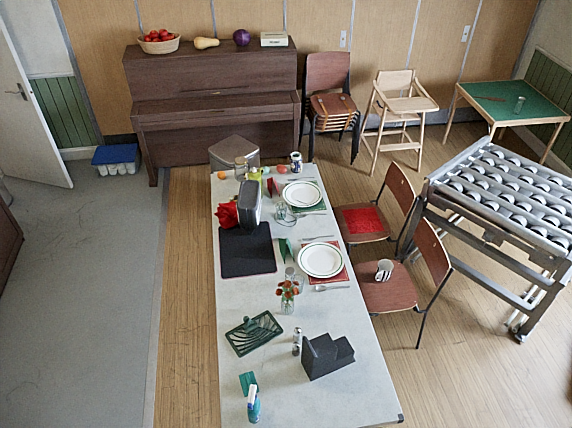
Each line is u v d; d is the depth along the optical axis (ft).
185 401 8.209
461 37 13.585
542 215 8.588
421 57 13.850
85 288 10.183
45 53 11.667
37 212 12.156
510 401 8.240
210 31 12.189
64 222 11.862
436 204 9.300
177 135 12.831
